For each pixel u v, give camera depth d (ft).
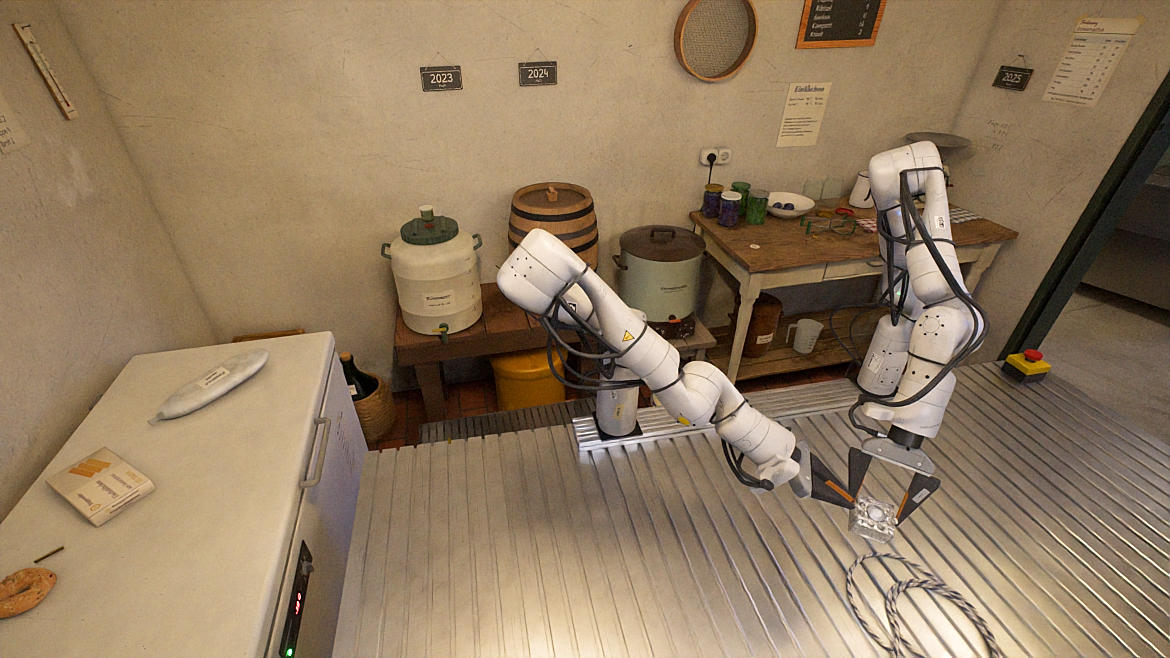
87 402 5.064
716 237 7.563
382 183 7.138
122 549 3.509
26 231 4.656
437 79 6.564
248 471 4.052
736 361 7.844
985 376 4.905
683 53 6.860
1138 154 6.483
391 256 6.590
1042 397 4.682
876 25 7.407
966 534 3.543
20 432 4.315
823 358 8.614
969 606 3.116
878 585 3.254
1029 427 4.353
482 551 3.475
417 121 6.811
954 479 3.915
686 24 6.887
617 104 7.258
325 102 6.458
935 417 2.717
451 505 3.829
